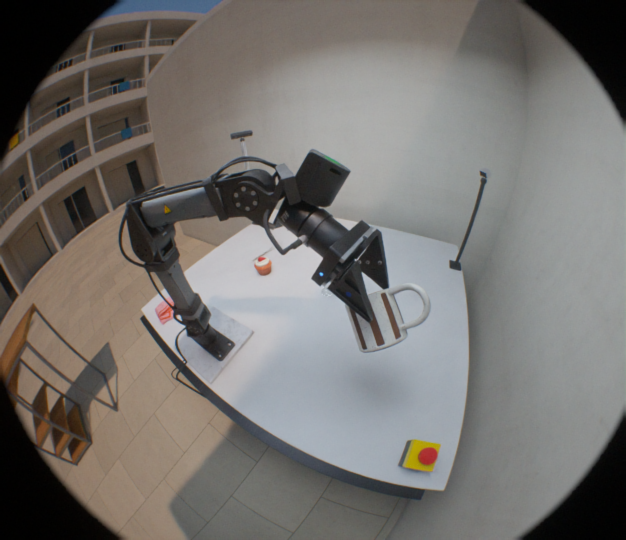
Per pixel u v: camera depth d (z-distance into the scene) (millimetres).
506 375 445
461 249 726
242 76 916
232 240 1063
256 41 687
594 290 145
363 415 380
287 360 510
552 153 293
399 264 823
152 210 239
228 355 503
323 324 605
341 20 475
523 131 455
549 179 348
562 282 287
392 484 233
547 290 360
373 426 355
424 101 660
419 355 491
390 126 833
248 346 545
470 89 492
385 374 460
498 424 341
